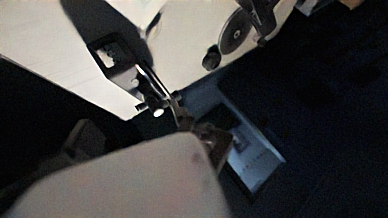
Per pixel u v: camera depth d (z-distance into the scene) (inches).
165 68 12.61
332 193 72.89
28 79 27.60
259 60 105.04
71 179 2.59
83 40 6.98
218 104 156.56
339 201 66.53
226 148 3.98
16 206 2.24
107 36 7.37
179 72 14.51
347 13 56.50
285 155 87.10
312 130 97.60
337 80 82.71
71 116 41.02
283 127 90.24
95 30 6.98
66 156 3.43
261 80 109.28
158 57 11.05
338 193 70.45
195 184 2.49
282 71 103.00
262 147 229.24
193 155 3.08
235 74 107.76
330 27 57.89
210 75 82.01
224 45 15.54
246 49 21.23
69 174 2.71
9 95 27.62
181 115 4.76
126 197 2.23
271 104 101.35
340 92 78.99
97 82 9.29
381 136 82.05
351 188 67.81
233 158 214.90
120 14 7.14
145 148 3.26
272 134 89.58
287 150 88.66
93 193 2.31
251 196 79.10
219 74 89.80
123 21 7.47
